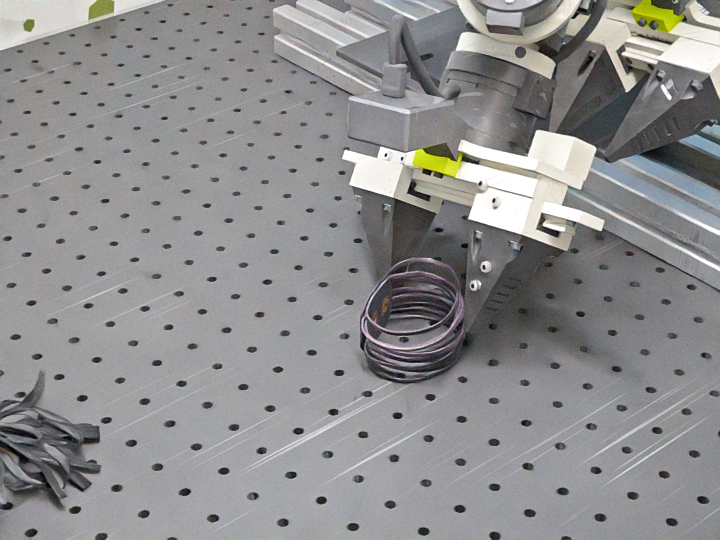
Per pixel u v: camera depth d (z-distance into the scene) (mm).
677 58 829
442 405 791
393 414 786
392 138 743
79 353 831
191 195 982
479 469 746
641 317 865
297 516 717
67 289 891
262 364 822
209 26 1220
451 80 816
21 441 765
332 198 979
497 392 800
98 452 757
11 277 897
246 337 844
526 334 847
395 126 740
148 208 968
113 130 1062
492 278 784
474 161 816
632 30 880
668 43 861
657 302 875
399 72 753
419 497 728
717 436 769
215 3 1262
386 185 847
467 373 815
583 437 768
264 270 904
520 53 799
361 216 869
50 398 796
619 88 893
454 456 755
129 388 803
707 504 725
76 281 893
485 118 800
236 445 762
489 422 779
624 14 885
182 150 1036
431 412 786
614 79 888
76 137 1052
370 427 775
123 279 895
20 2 1172
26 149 1037
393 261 853
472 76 804
